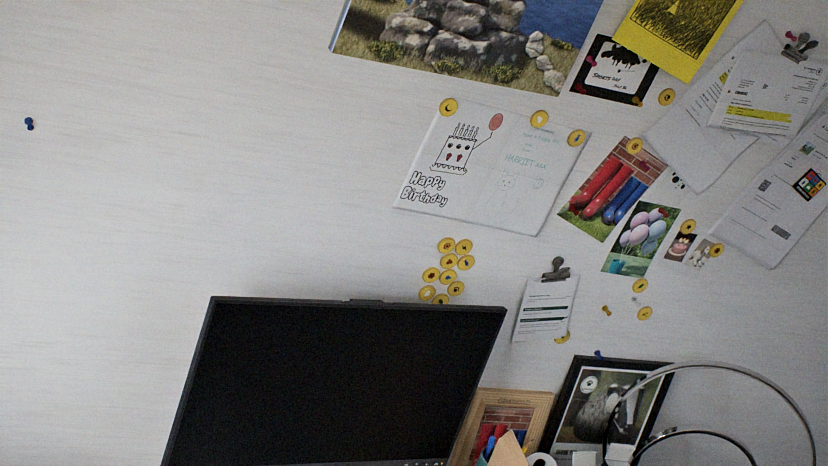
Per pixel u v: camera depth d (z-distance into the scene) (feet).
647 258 8.111
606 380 8.547
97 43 6.015
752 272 8.545
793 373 9.319
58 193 6.384
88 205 6.482
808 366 9.335
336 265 7.263
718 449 9.514
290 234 7.028
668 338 8.618
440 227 7.376
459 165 7.171
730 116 7.640
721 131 7.727
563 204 7.611
